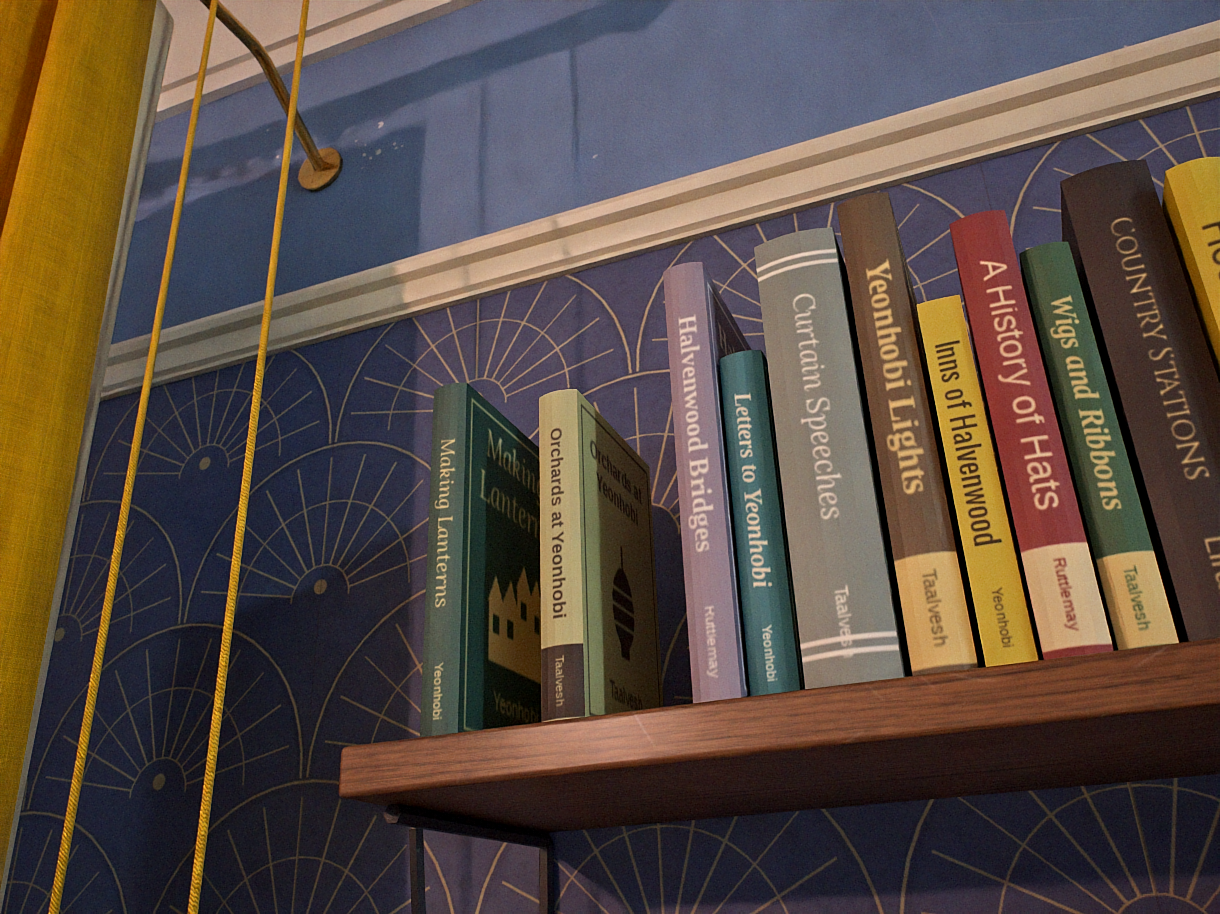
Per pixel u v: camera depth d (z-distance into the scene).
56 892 0.483
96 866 0.789
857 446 0.485
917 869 0.581
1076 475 0.453
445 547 0.553
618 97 0.901
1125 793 0.558
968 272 0.496
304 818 0.738
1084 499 0.448
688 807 0.580
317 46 1.071
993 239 0.496
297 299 0.914
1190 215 0.468
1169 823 0.545
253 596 0.835
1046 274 0.492
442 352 0.861
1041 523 0.436
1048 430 0.452
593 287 0.828
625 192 0.856
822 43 0.840
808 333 0.515
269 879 0.730
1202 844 0.537
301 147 1.037
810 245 0.536
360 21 1.057
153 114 0.803
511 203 0.900
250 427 0.554
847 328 0.513
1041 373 0.464
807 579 0.468
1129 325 0.470
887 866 0.587
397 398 0.860
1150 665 0.389
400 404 0.856
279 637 0.809
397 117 1.001
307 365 0.913
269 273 0.597
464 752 0.480
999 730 0.406
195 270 1.024
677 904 0.621
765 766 0.462
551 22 0.971
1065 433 0.462
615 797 0.532
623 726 0.457
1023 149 0.732
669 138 0.861
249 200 1.035
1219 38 0.684
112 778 0.816
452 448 0.578
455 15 1.028
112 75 0.708
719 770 0.467
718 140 0.841
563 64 0.943
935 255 0.726
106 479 0.952
